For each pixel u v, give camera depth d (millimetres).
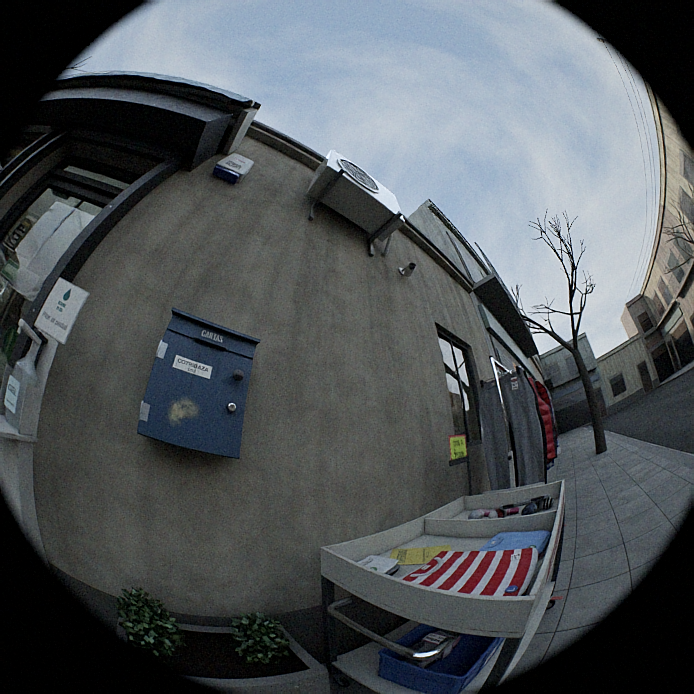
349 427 872
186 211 769
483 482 1352
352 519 669
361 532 656
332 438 801
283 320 900
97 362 368
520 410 1046
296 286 1025
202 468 476
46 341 173
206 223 824
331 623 259
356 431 884
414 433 1097
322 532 579
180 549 288
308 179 1605
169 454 430
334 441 800
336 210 1476
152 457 391
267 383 741
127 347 459
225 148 1051
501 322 4453
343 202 1420
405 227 2340
